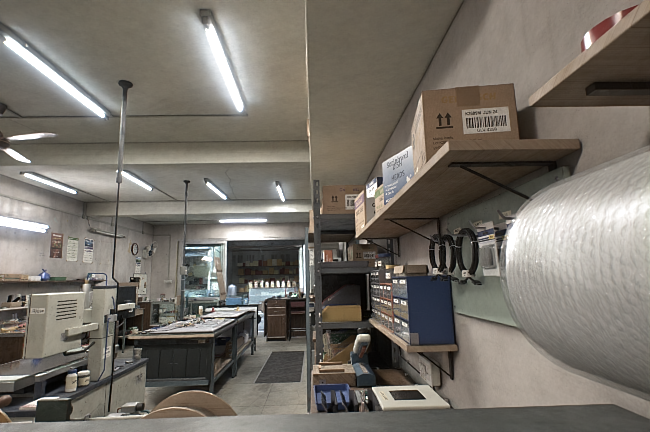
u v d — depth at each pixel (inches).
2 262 208.20
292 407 159.33
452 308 52.41
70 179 221.65
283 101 130.25
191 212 287.73
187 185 230.44
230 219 380.64
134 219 363.01
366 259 101.86
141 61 104.78
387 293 66.15
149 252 394.89
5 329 183.49
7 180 212.60
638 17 13.38
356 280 118.61
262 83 117.98
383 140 93.52
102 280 290.68
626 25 13.90
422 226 66.09
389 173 49.02
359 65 60.18
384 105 74.43
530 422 21.45
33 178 206.69
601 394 25.32
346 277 118.68
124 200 281.59
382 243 104.67
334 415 23.22
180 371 165.99
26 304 213.46
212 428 21.61
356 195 91.66
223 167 171.53
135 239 364.32
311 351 152.18
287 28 92.34
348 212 91.00
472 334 45.90
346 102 72.79
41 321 80.87
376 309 80.29
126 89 115.29
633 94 18.10
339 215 88.57
